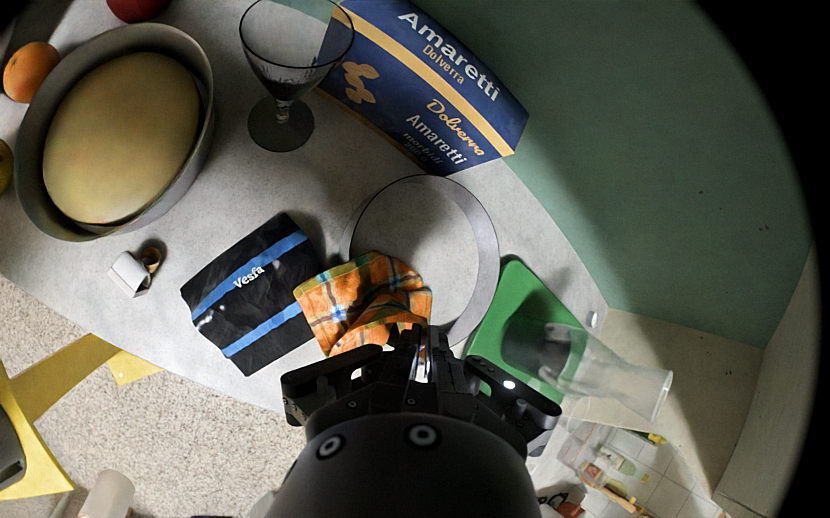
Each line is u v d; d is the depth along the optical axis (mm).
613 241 335
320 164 267
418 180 292
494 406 119
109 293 218
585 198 301
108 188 173
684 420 291
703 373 283
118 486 933
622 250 336
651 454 660
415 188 308
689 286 262
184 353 260
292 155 255
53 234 141
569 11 94
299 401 114
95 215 172
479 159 229
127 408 992
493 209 352
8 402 196
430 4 154
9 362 681
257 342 272
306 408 110
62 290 193
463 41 184
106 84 139
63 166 145
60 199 153
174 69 163
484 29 158
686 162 131
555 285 436
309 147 258
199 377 271
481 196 341
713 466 197
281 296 259
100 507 750
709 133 86
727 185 102
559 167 283
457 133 211
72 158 147
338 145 267
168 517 1155
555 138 243
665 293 329
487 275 346
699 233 179
